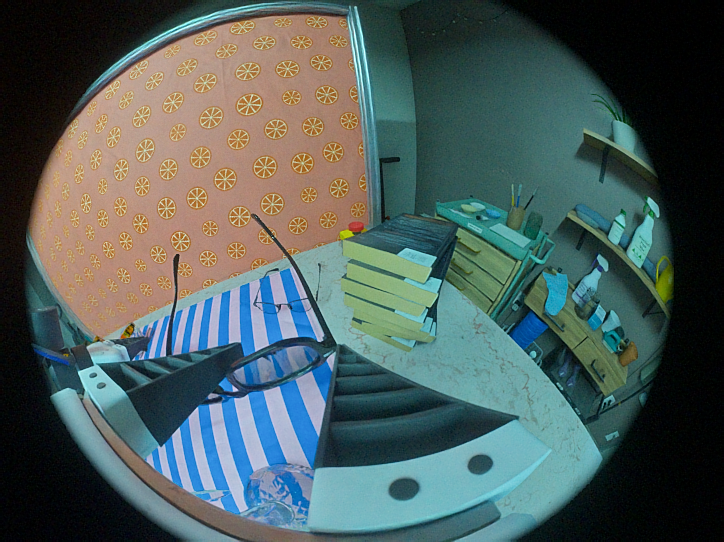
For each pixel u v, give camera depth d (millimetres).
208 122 215
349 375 64
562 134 223
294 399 217
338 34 154
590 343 246
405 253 189
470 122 628
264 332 316
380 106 829
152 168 200
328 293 384
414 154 1140
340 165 415
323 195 448
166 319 346
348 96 299
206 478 84
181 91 125
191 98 153
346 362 76
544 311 496
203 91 157
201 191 302
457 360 237
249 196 367
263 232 436
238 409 197
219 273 438
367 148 390
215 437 151
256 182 355
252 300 385
